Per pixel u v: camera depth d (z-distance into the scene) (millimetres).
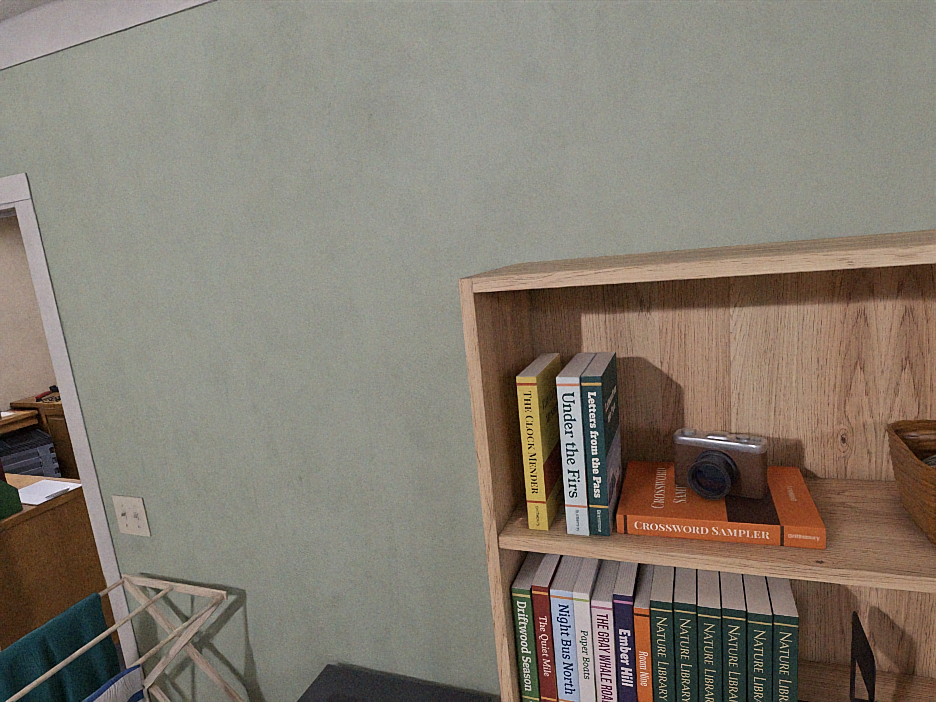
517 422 963
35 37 1328
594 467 813
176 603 1619
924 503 716
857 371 890
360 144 1124
